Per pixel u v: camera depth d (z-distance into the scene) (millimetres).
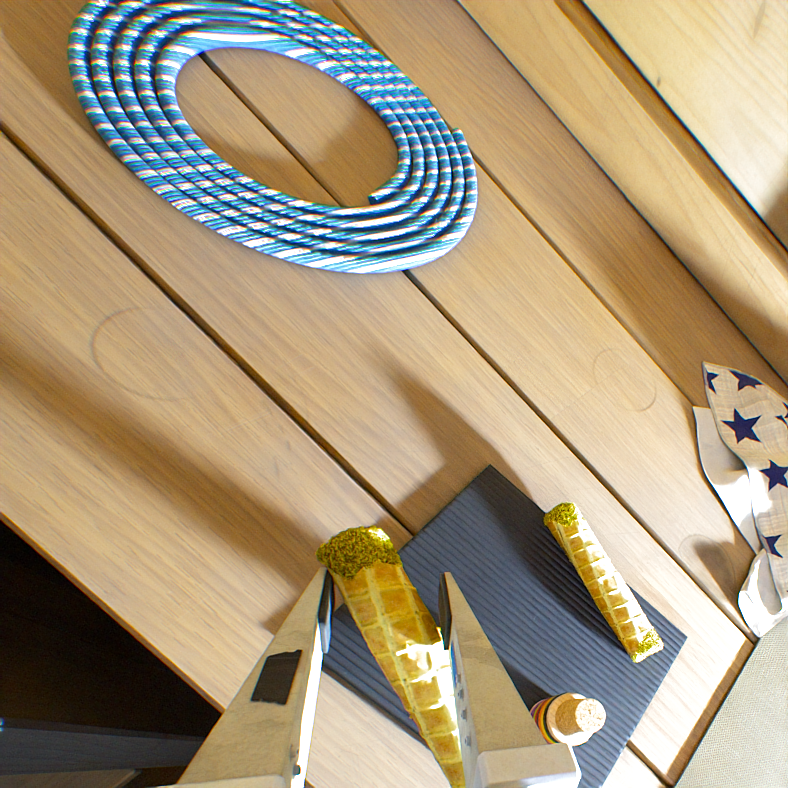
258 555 279
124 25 323
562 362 409
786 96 447
